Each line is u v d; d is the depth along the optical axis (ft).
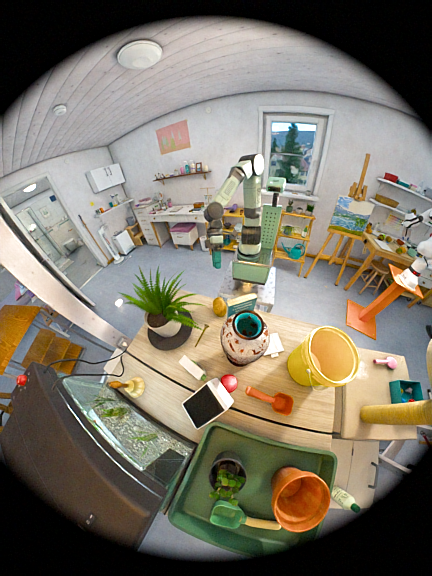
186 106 3.634
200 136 4.577
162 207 7.733
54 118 1.460
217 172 5.661
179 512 0.516
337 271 5.949
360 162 2.902
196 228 8.181
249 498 0.609
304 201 5.109
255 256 2.608
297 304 5.008
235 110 3.397
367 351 1.732
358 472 0.830
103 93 1.550
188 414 1.181
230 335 1.063
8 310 2.058
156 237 8.541
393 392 1.095
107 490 0.237
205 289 6.088
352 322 4.031
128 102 2.378
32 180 3.152
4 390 2.681
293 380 1.361
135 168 6.648
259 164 1.562
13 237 1.004
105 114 2.546
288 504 0.460
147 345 1.874
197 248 8.555
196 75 1.793
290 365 1.392
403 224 2.507
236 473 0.711
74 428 0.441
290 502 0.475
